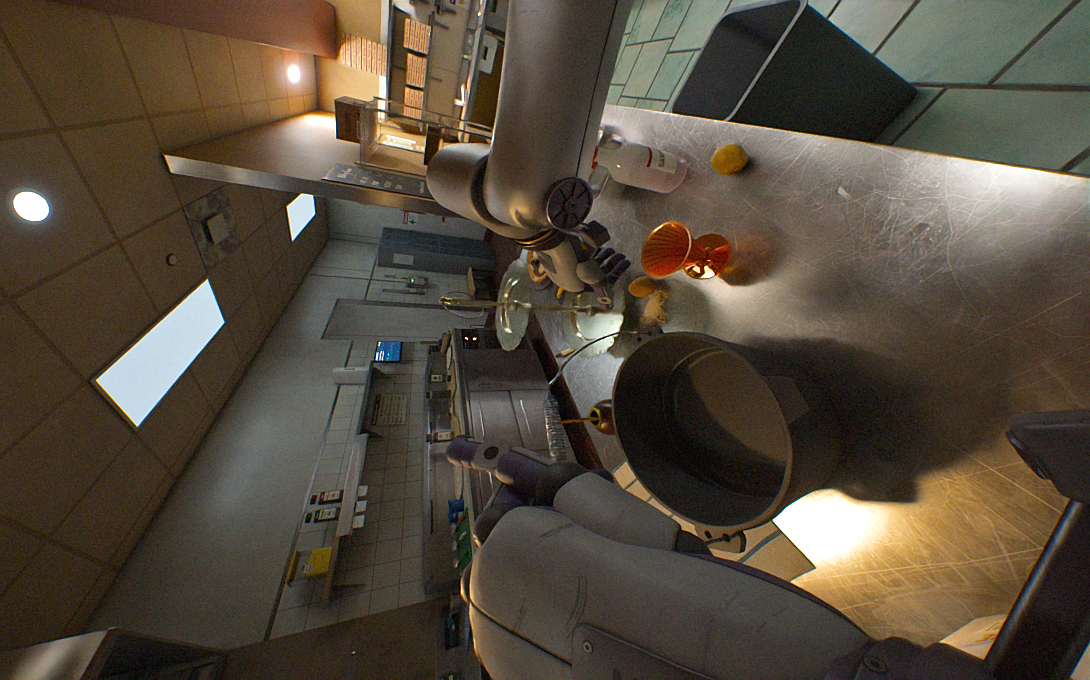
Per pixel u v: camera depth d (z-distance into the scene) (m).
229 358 2.931
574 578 0.101
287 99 3.563
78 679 0.908
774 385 0.341
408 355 4.014
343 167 2.546
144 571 1.967
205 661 1.722
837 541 0.380
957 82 1.008
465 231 6.470
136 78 1.693
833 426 0.375
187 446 2.458
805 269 0.439
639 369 0.578
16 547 1.370
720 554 0.507
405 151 3.696
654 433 0.575
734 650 0.079
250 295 3.200
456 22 4.289
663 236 0.583
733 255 0.538
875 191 0.380
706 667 0.079
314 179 2.193
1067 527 0.063
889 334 0.357
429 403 3.062
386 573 2.242
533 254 1.349
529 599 0.104
